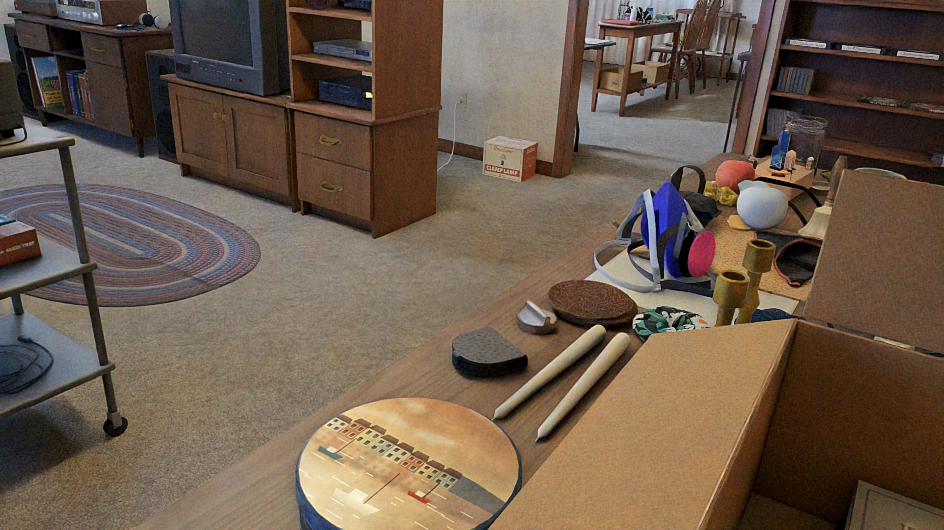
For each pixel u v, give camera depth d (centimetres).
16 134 154.4
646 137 536.9
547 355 91.4
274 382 212.5
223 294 263.6
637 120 593.2
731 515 52.8
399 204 328.9
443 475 58.9
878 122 320.9
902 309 56.9
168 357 222.0
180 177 388.8
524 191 397.9
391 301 265.0
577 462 49.4
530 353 91.7
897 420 59.5
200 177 390.0
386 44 290.3
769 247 85.2
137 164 407.3
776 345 57.4
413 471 59.2
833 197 133.3
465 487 57.7
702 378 56.0
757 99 348.9
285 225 331.3
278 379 213.9
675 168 459.8
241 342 232.6
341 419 65.2
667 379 58.0
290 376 215.8
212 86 346.2
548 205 377.9
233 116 348.1
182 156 381.3
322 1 301.1
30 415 191.9
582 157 472.7
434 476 58.7
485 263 302.0
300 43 315.5
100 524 157.9
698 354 60.9
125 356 221.0
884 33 309.2
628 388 58.8
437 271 292.4
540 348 93.0
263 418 195.8
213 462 178.7
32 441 182.4
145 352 224.1
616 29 583.6
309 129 319.7
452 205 369.3
